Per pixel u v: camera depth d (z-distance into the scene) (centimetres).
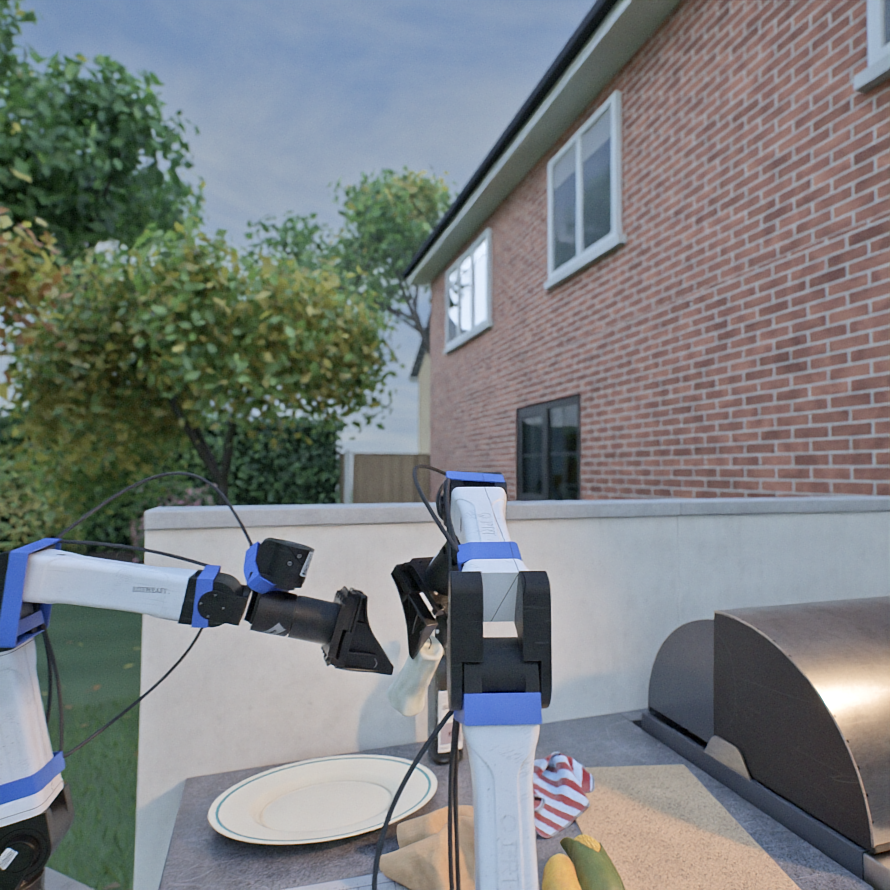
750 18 364.2
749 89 363.5
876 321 286.2
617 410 490.2
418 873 77.4
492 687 50.5
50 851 67.8
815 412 316.2
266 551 76.1
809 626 103.5
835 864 85.0
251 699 112.2
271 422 442.6
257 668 112.7
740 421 364.8
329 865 83.9
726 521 149.7
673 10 432.6
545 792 102.6
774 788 97.2
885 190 283.6
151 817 106.2
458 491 68.4
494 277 755.6
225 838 90.1
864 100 294.5
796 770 93.3
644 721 128.6
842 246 303.5
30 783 67.8
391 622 121.3
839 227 305.3
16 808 67.2
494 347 751.9
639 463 460.7
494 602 54.4
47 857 67.7
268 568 76.0
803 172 326.1
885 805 83.4
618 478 487.3
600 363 515.9
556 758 108.9
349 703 118.0
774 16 347.3
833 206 308.7
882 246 284.2
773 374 342.1
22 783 67.7
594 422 523.6
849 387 298.4
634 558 140.6
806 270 322.9
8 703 68.1
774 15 347.3
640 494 458.9
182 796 101.7
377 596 120.6
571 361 564.2
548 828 92.4
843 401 301.3
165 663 107.8
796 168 330.4
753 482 354.6
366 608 78.7
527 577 52.0
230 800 96.2
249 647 112.4
